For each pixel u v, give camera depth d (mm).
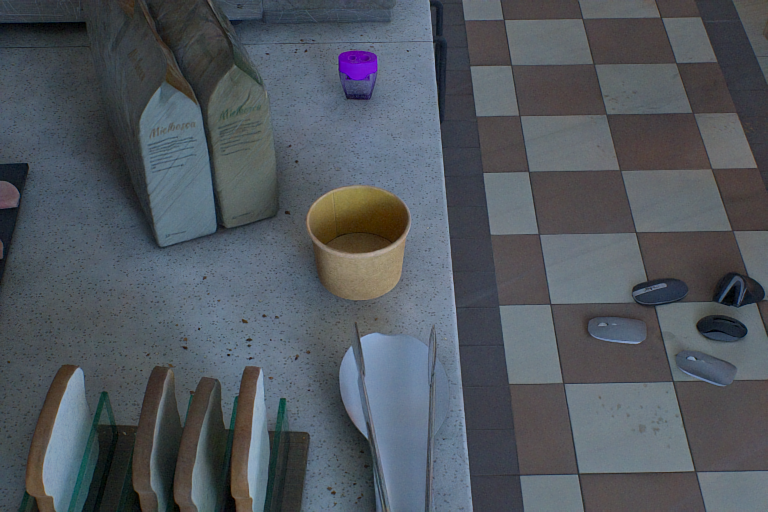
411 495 975
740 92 2887
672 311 2369
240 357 1092
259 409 918
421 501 971
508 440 2143
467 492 985
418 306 1137
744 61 2980
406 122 1341
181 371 1080
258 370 921
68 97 1377
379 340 1085
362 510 973
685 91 2894
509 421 2174
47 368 1083
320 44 1452
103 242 1202
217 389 930
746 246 2501
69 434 917
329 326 1119
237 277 1166
